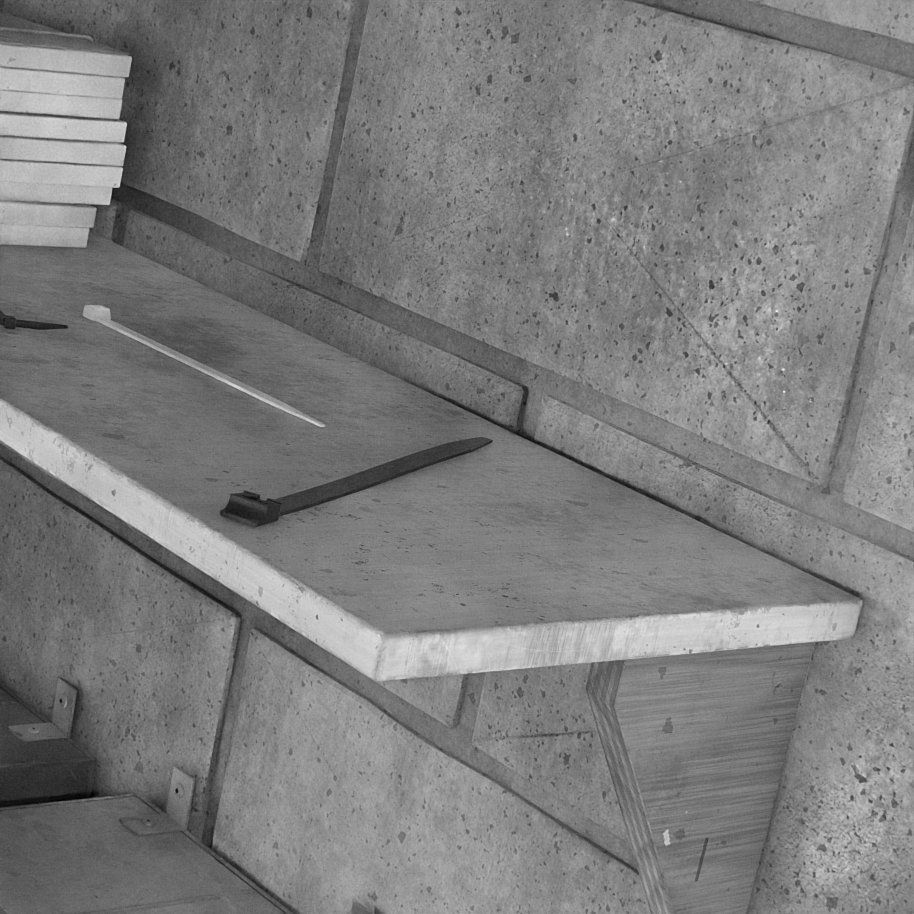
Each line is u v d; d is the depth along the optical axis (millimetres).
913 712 1039
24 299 1298
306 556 949
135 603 1508
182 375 1201
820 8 1077
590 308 1194
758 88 1108
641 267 1167
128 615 1514
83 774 1529
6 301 1284
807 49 1087
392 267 1311
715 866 1078
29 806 1439
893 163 1048
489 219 1251
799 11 1089
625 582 1003
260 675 1407
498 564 992
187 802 1449
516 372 1243
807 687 1086
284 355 1291
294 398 1201
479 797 1259
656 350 1159
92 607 1547
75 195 1457
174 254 1473
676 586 1012
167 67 1479
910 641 1041
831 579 1075
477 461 1152
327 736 1358
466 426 1217
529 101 1227
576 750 1202
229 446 1087
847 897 1067
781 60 1097
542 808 1229
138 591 1505
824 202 1078
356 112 1335
